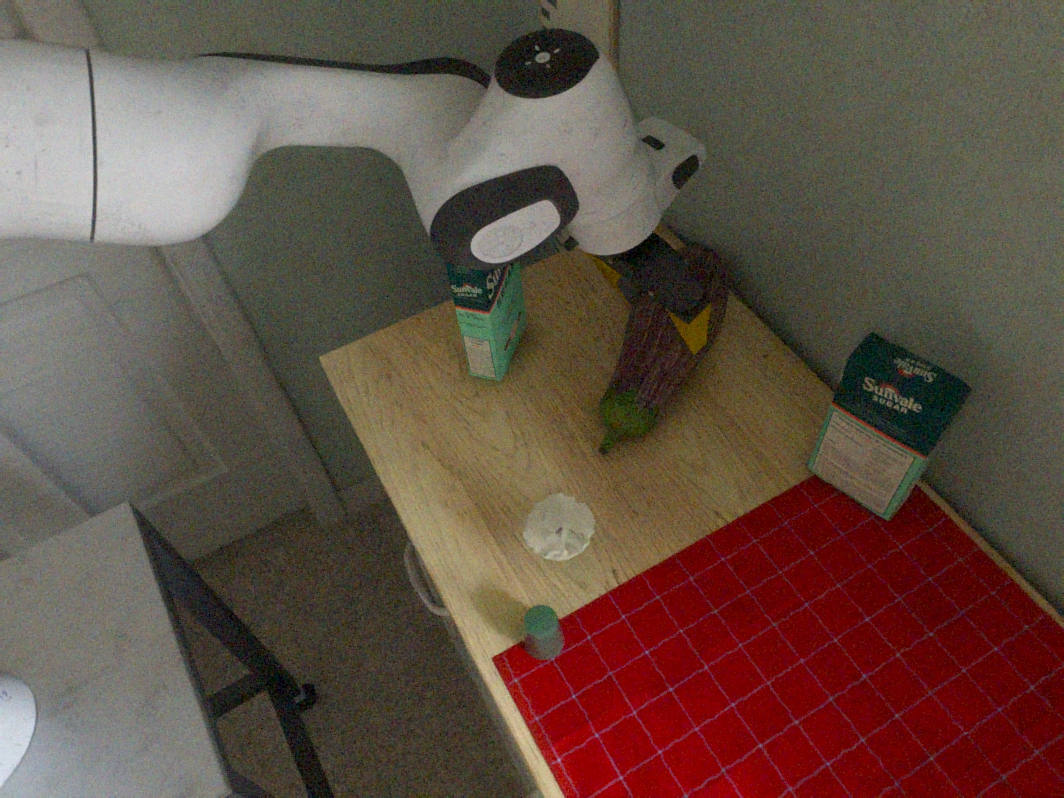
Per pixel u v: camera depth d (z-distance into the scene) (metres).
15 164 0.430
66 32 0.920
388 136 0.645
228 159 0.495
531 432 0.860
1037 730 0.659
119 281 1.234
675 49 0.889
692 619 0.728
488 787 1.487
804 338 0.906
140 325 1.305
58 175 0.440
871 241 0.746
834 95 0.709
